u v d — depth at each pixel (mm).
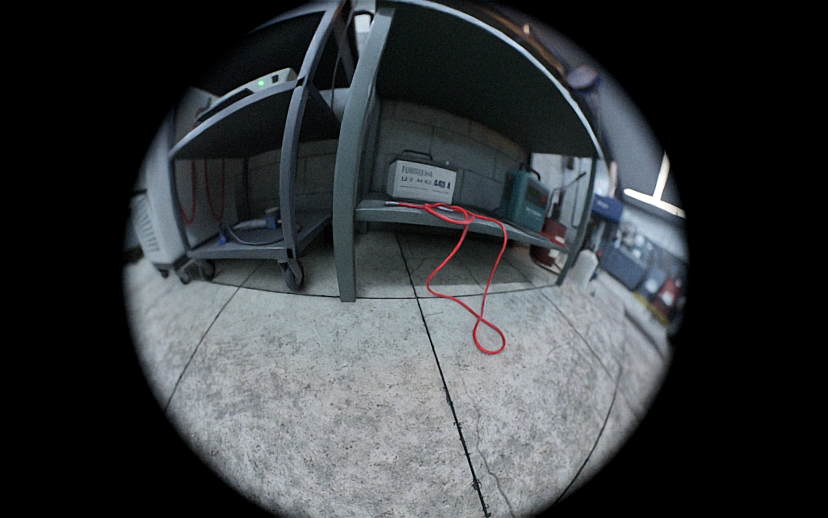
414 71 230
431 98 422
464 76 211
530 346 277
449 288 480
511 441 89
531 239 390
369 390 193
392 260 592
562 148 354
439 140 641
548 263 824
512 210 566
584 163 655
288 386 152
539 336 302
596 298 504
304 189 663
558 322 344
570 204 949
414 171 405
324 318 312
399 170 396
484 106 373
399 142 629
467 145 664
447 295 436
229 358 127
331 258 548
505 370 229
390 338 300
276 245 300
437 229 929
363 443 106
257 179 527
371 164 628
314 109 187
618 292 699
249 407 79
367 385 201
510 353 267
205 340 112
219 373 87
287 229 242
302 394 151
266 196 606
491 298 453
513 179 506
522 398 161
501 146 662
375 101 432
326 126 314
